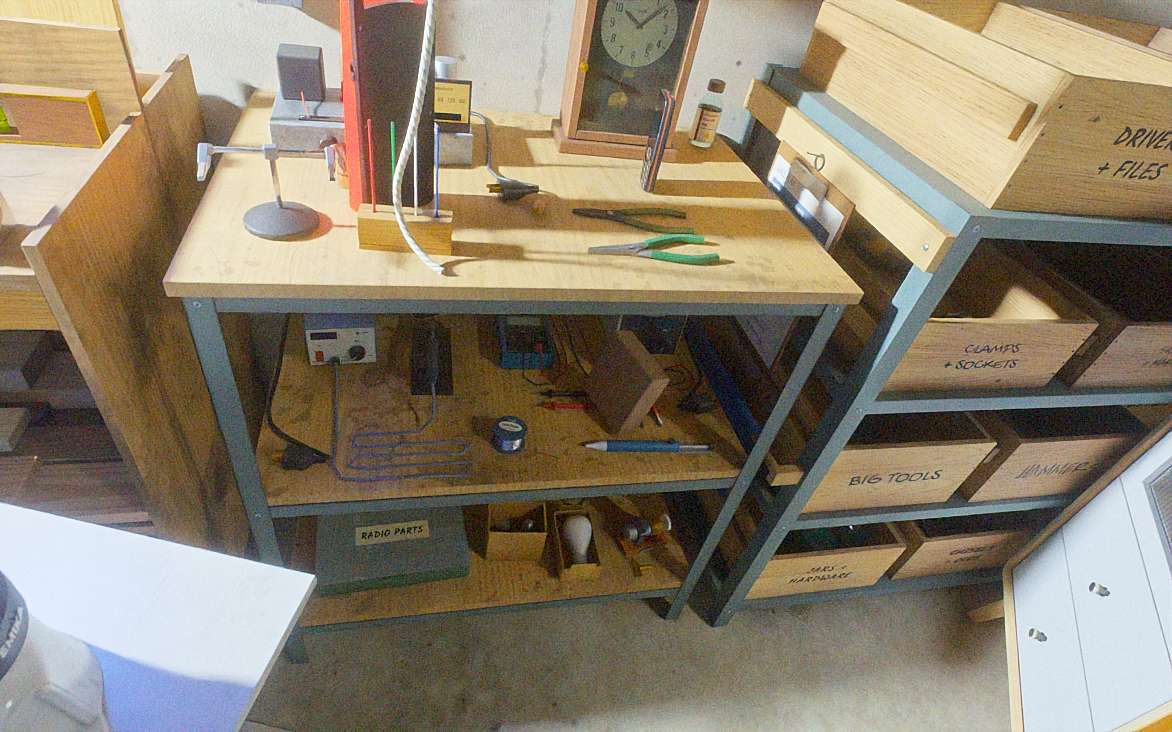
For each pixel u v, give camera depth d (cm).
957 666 137.8
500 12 99.0
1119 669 96.1
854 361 97.8
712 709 123.1
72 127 72.1
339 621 111.3
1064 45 96.7
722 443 107.1
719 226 87.6
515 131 102.6
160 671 50.9
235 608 55.6
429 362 102.1
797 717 124.3
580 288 70.8
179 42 93.7
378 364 109.1
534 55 104.2
